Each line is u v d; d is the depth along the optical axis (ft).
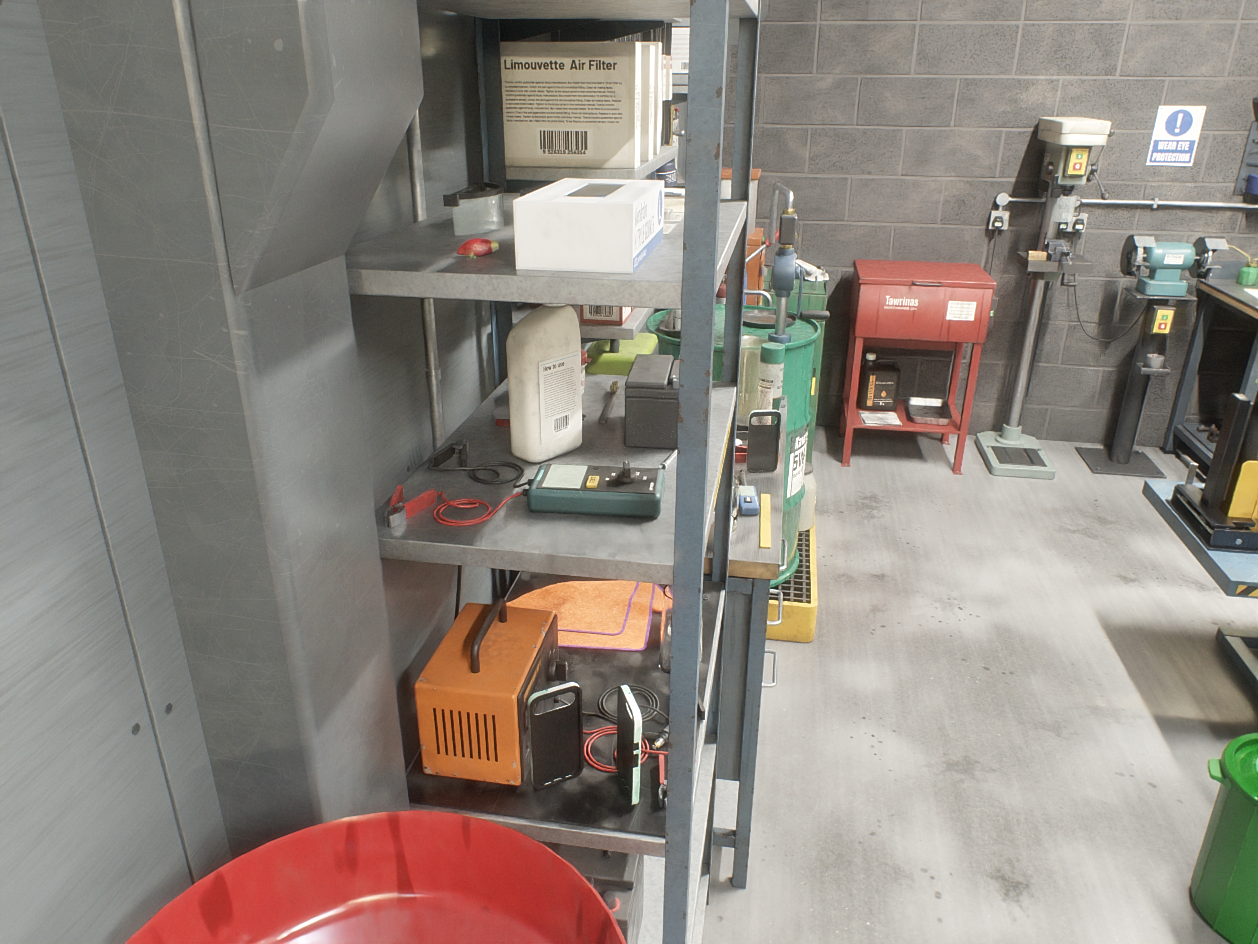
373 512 3.293
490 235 3.814
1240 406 8.391
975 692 9.497
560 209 3.045
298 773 3.035
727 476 5.683
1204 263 13.687
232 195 2.272
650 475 3.861
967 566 11.954
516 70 5.088
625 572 3.438
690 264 2.930
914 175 14.817
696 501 3.260
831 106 14.620
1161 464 15.176
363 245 3.570
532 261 3.131
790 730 8.925
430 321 4.469
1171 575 11.771
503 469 4.197
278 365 2.595
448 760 4.197
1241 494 8.638
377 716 3.463
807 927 6.855
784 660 9.997
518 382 4.119
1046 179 13.730
